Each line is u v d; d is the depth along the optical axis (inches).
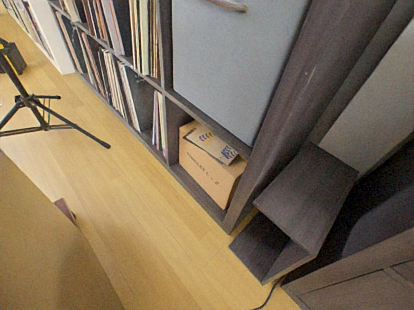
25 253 7.43
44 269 8.14
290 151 23.74
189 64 19.09
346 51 13.69
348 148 22.32
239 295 23.90
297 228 16.67
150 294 22.91
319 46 9.88
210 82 18.10
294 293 23.22
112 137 38.85
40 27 44.08
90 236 26.30
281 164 24.80
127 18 25.27
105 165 34.21
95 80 43.22
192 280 24.35
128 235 26.96
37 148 34.87
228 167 24.54
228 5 12.21
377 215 15.48
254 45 13.35
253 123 16.58
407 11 17.09
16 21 71.19
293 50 10.85
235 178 23.53
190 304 22.74
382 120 18.91
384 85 17.65
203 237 28.01
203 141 26.62
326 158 23.01
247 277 25.30
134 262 24.89
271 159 17.14
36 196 13.55
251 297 23.91
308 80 10.99
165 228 28.21
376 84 18.02
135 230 27.52
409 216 11.81
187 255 26.18
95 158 34.95
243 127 17.65
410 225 11.15
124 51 26.99
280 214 17.37
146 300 22.50
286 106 12.67
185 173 33.10
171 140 29.88
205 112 20.73
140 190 31.79
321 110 22.49
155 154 35.64
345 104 23.72
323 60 10.71
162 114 27.82
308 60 10.53
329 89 17.93
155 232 27.67
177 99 22.09
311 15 9.54
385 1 13.45
